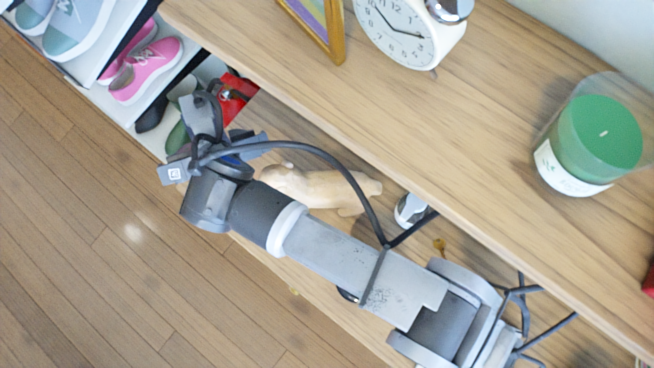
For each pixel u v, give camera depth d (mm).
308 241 412
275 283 1720
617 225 361
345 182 706
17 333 1751
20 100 2072
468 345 397
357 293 391
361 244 404
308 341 1649
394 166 393
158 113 1829
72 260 1818
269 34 443
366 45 429
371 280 385
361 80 419
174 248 1794
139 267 1785
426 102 407
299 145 446
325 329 1656
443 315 375
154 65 1107
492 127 395
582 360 722
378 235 431
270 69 431
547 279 356
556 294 365
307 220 419
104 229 1844
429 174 388
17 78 2112
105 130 1975
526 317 503
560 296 362
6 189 1943
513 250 364
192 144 445
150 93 1129
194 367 1657
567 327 741
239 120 906
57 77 2086
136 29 953
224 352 1664
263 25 446
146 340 1700
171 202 1849
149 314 1728
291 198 433
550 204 371
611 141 317
